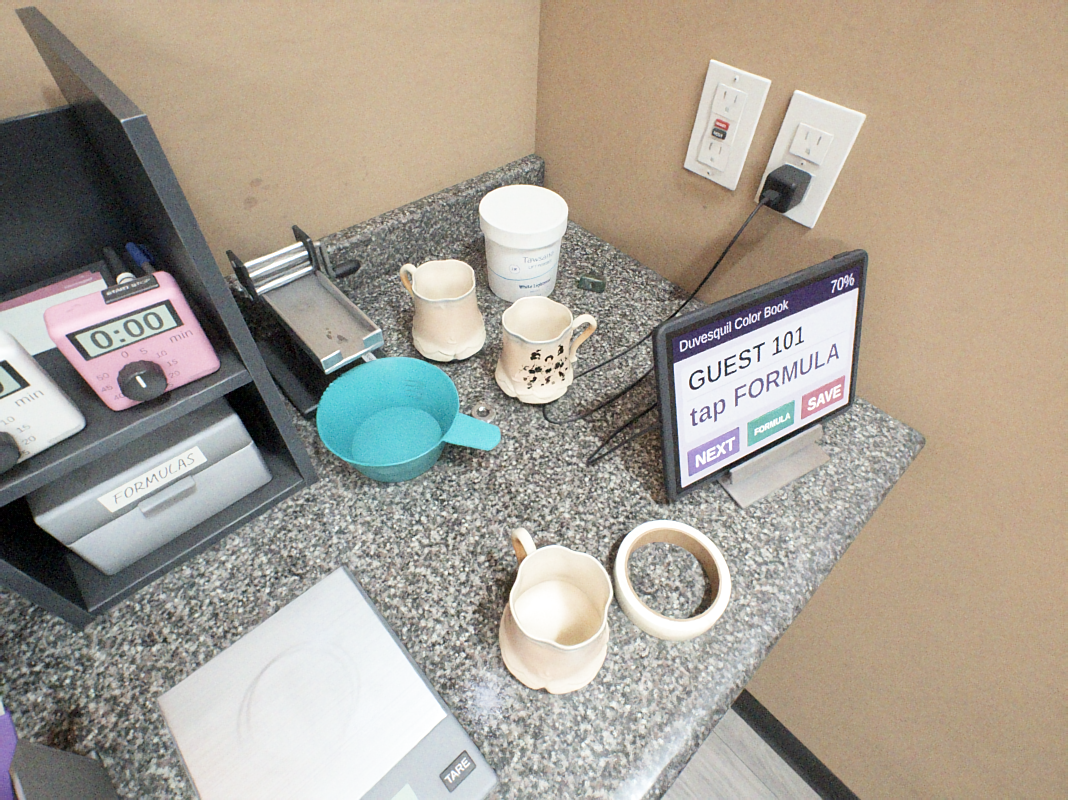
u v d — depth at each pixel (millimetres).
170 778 374
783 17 497
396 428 568
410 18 587
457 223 769
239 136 539
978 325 503
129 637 430
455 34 632
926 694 783
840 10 463
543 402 581
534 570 407
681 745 397
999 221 454
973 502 590
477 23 643
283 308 553
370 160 650
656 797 380
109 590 442
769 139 560
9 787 287
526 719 405
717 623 456
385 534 495
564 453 560
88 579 447
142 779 373
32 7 368
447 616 451
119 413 372
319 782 359
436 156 711
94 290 449
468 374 625
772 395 523
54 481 400
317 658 408
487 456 554
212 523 482
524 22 686
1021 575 591
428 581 469
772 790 1135
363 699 392
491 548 490
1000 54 405
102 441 358
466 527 503
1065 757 664
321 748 372
